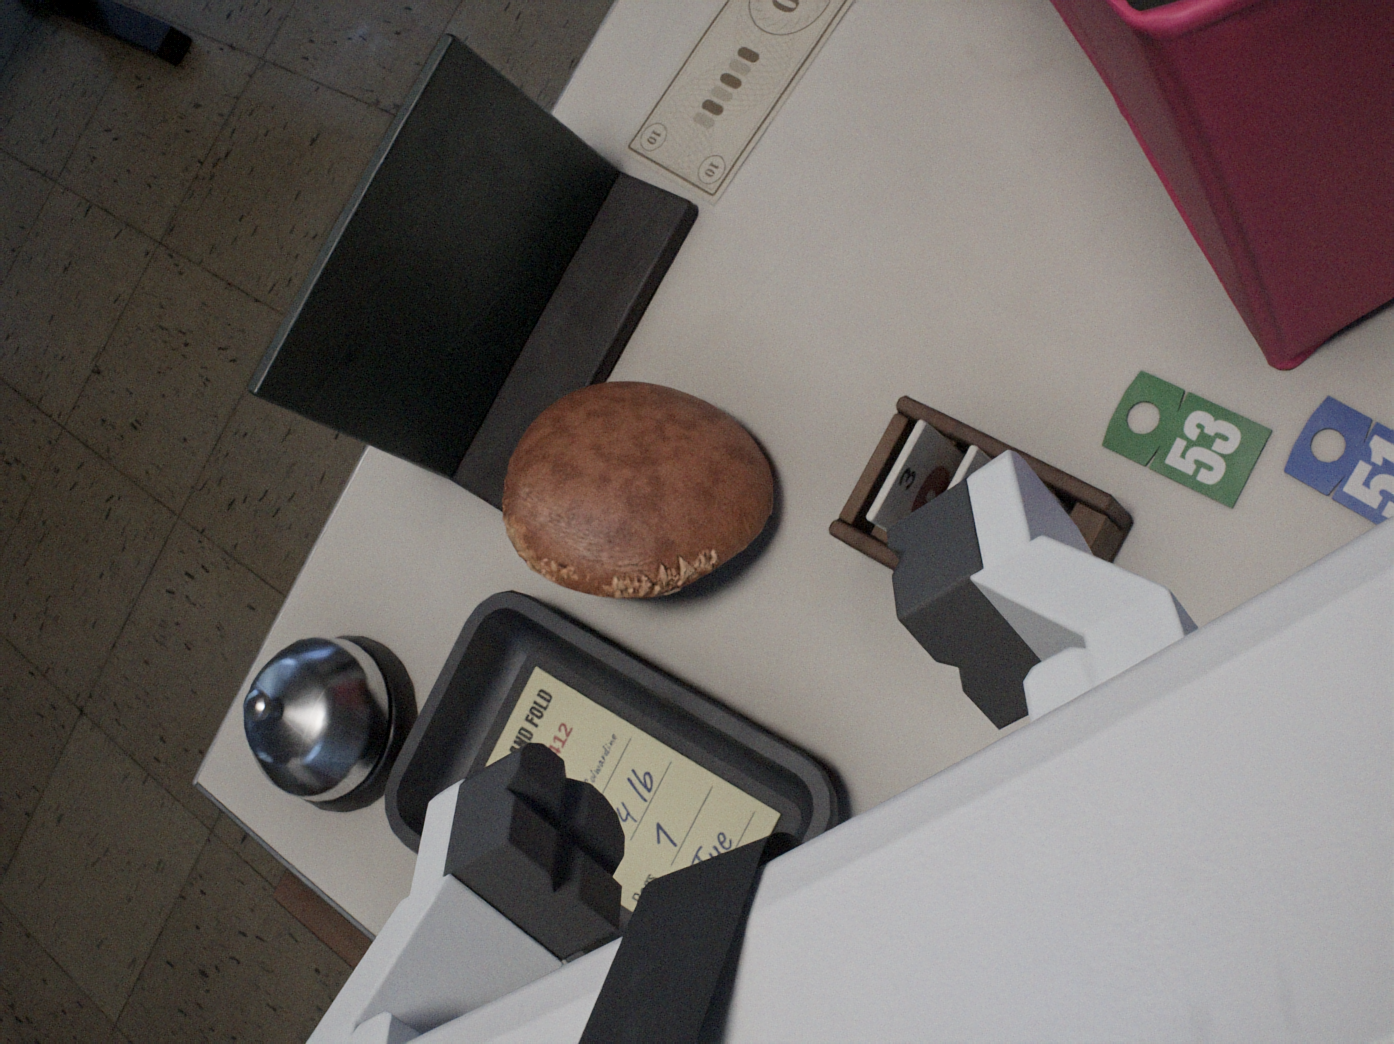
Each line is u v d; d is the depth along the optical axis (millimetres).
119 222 2364
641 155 796
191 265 2265
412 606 795
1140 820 100
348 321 687
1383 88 444
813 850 120
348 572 818
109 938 2048
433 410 754
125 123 2417
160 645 2120
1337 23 404
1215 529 628
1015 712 155
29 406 2362
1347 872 87
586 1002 124
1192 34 391
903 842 113
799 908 116
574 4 2057
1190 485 635
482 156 706
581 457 677
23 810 2174
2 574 2304
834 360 722
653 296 774
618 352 770
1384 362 612
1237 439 630
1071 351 673
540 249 764
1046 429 670
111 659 2157
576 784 185
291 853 794
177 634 2110
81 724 2157
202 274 2250
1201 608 624
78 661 2187
